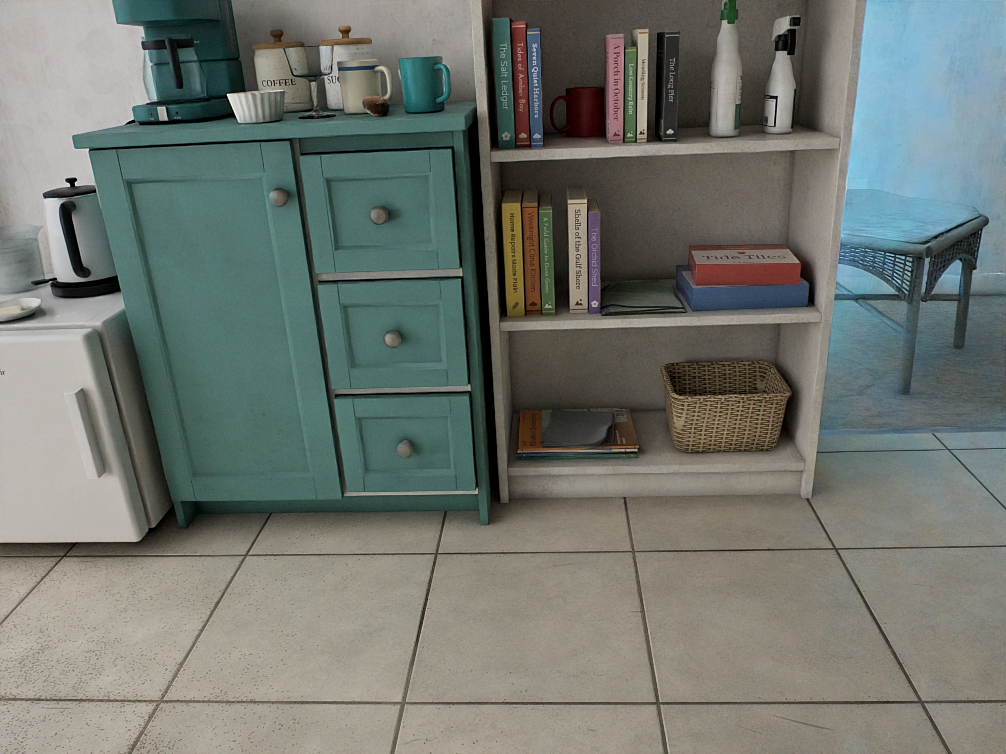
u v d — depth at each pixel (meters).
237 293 1.543
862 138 2.851
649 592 1.498
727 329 1.934
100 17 1.755
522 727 1.215
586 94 1.634
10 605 1.548
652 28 1.684
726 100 1.521
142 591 1.572
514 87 1.516
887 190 2.917
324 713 1.259
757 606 1.446
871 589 1.473
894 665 1.294
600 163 1.798
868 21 2.704
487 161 1.523
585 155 1.513
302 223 1.480
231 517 1.813
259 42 1.760
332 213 1.472
